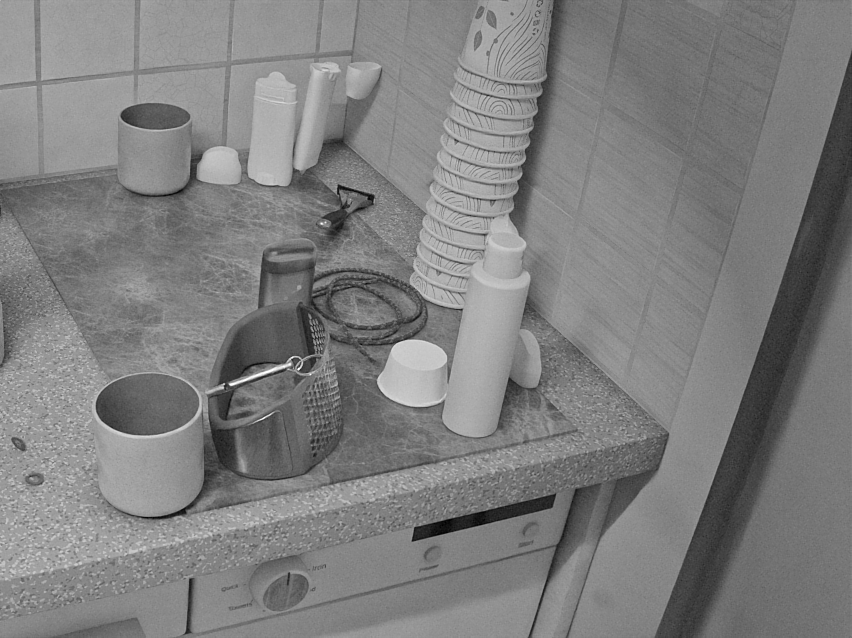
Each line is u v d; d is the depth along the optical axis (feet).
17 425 3.325
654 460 3.388
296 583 3.399
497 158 3.528
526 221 3.809
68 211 4.307
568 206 3.590
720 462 2.935
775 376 2.720
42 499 3.081
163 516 3.036
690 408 3.248
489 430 3.281
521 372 3.467
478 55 3.399
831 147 2.396
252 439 3.056
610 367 3.548
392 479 3.161
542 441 3.299
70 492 3.104
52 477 3.151
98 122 4.488
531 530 3.697
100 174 4.574
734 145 2.894
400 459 3.211
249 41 4.483
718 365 3.111
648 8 3.076
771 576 3.053
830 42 2.538
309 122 4.390
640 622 3.624
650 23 3.083
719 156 2.952
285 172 4.453
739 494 2.940
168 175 4.340
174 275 3.956
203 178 4.506
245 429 3.043
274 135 4.379
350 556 3.512
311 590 3.544
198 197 4.408
